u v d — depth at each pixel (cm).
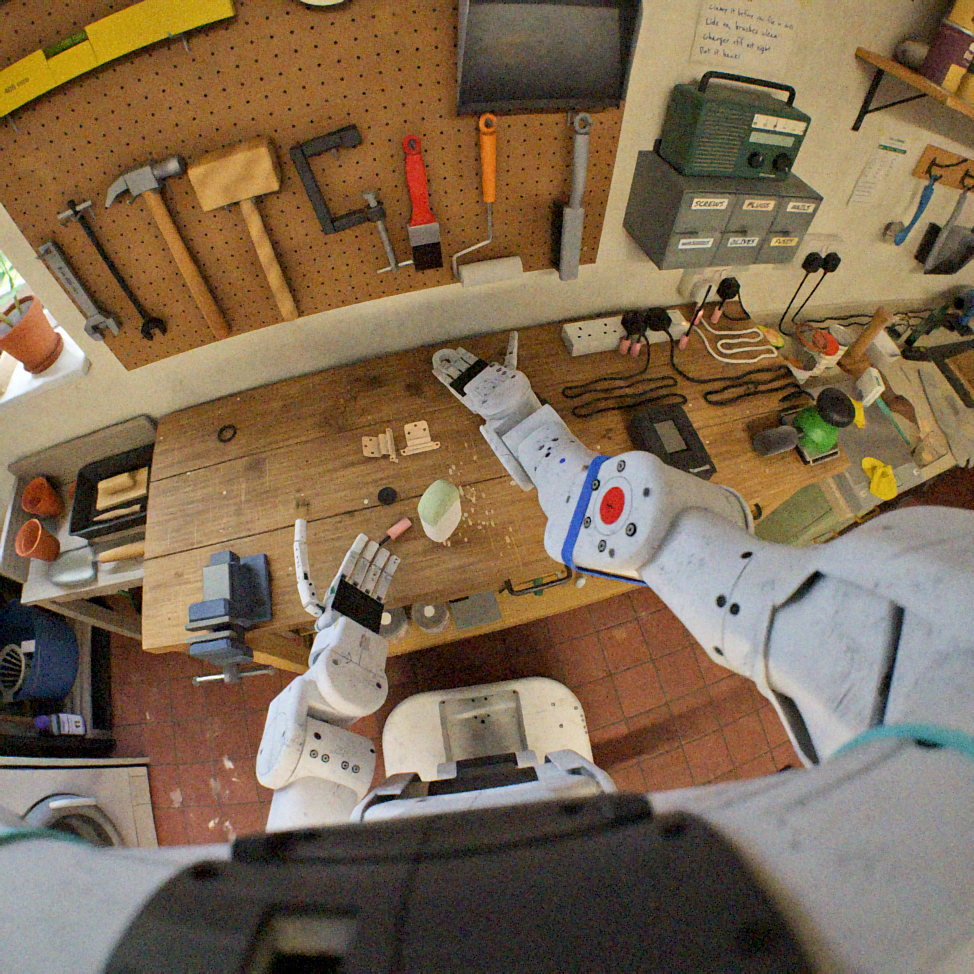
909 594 12.1
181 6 28.8
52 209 43.1
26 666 111.4
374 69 44.8
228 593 60.9
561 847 7.6
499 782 41.9
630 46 42.2
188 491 77.1
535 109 54.6
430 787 42.3
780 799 7.6
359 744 39.8
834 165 71.2
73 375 67.2
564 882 6.2
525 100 48.6
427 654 148.2
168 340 70.7
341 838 9.3
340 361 92.4
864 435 91.0
